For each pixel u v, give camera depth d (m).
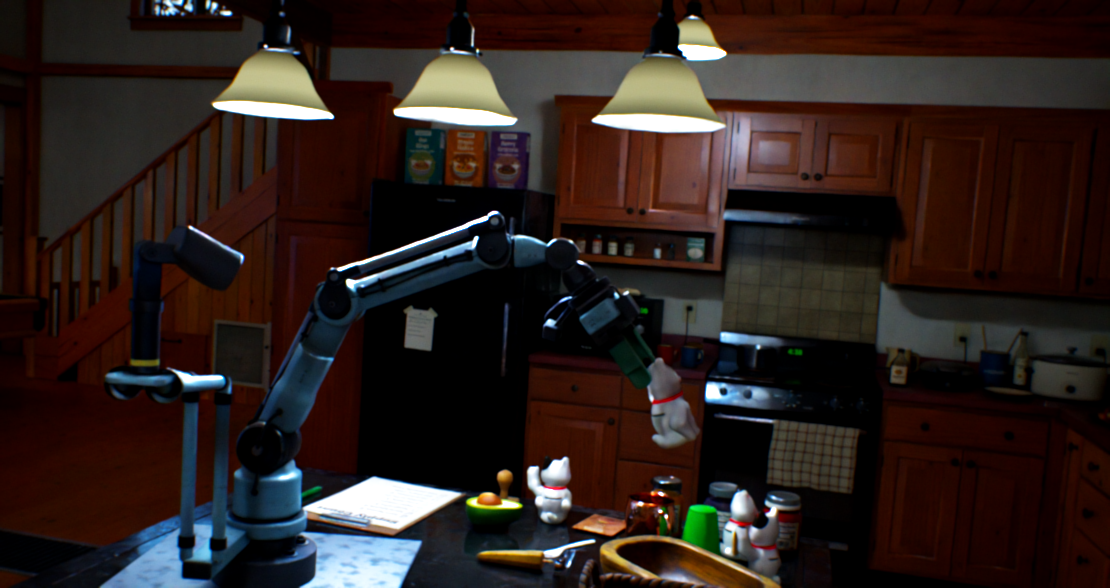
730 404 4.315
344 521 1.790
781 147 4.473
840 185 4.413
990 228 4.257
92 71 8.782
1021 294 4.552
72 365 7.918
